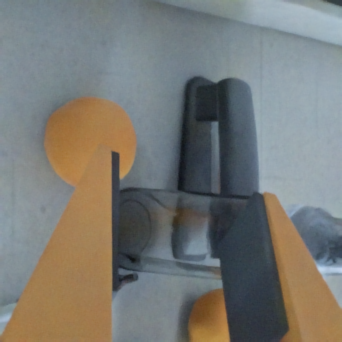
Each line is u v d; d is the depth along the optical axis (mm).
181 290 565
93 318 98
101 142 437
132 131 459
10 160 451
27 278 460
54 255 104
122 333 520
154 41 542
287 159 668
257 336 121
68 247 106
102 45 505
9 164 450
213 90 552
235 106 538
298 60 681
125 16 520
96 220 113
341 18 604
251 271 130
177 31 560
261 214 134
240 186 525
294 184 676
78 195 116
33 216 463
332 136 725
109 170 124
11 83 451
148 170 538
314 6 573
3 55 446
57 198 477
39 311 95
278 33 657
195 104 563
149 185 539
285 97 665
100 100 451
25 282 459
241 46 618
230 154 528
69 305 98
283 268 123
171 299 556
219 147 537
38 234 466
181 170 557
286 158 667
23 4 457
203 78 571
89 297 100
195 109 563
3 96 447
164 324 551
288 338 115
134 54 527
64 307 97
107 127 441
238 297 132
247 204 139
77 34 489
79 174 441
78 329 95
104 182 121
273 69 652
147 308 538
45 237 470
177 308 561
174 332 559
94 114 440
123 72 519
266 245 128
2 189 446
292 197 674
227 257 142
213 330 536
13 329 91
